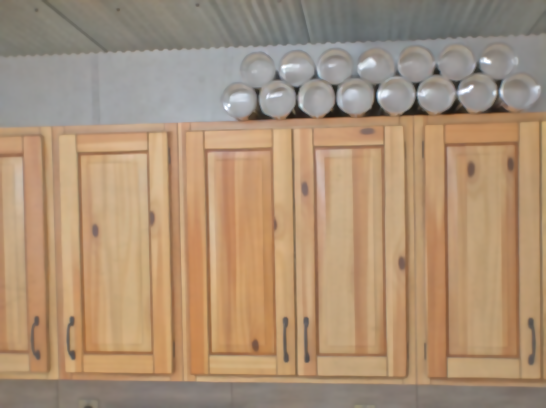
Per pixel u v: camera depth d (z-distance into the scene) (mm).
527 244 1912
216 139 2001
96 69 2369
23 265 2091
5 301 2093
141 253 2042
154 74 2350
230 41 2254
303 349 1993
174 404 2374
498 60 1927
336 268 1975
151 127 2043
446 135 1927
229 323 2016
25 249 2090
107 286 2055
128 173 2035
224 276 2013
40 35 2173
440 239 1938
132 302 2047
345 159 1962
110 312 2056
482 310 1933
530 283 1915
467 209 1928
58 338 2102
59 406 2421
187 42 2271
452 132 1925
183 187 2038
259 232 1997
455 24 2113
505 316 1927
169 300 2033
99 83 2373
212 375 2048
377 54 1957
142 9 1951
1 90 2414
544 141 1897
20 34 2165
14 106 2410
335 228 1972
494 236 1922
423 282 1968
